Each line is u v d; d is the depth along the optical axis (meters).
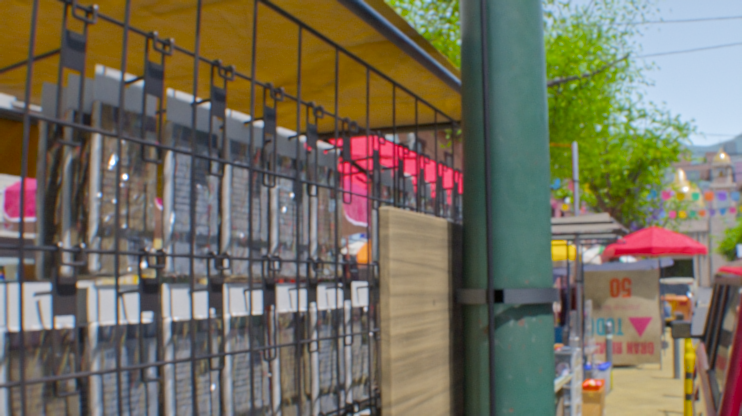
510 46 1.033
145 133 0.672
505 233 1.018
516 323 1.010
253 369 0.773
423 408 0.946
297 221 0.876
